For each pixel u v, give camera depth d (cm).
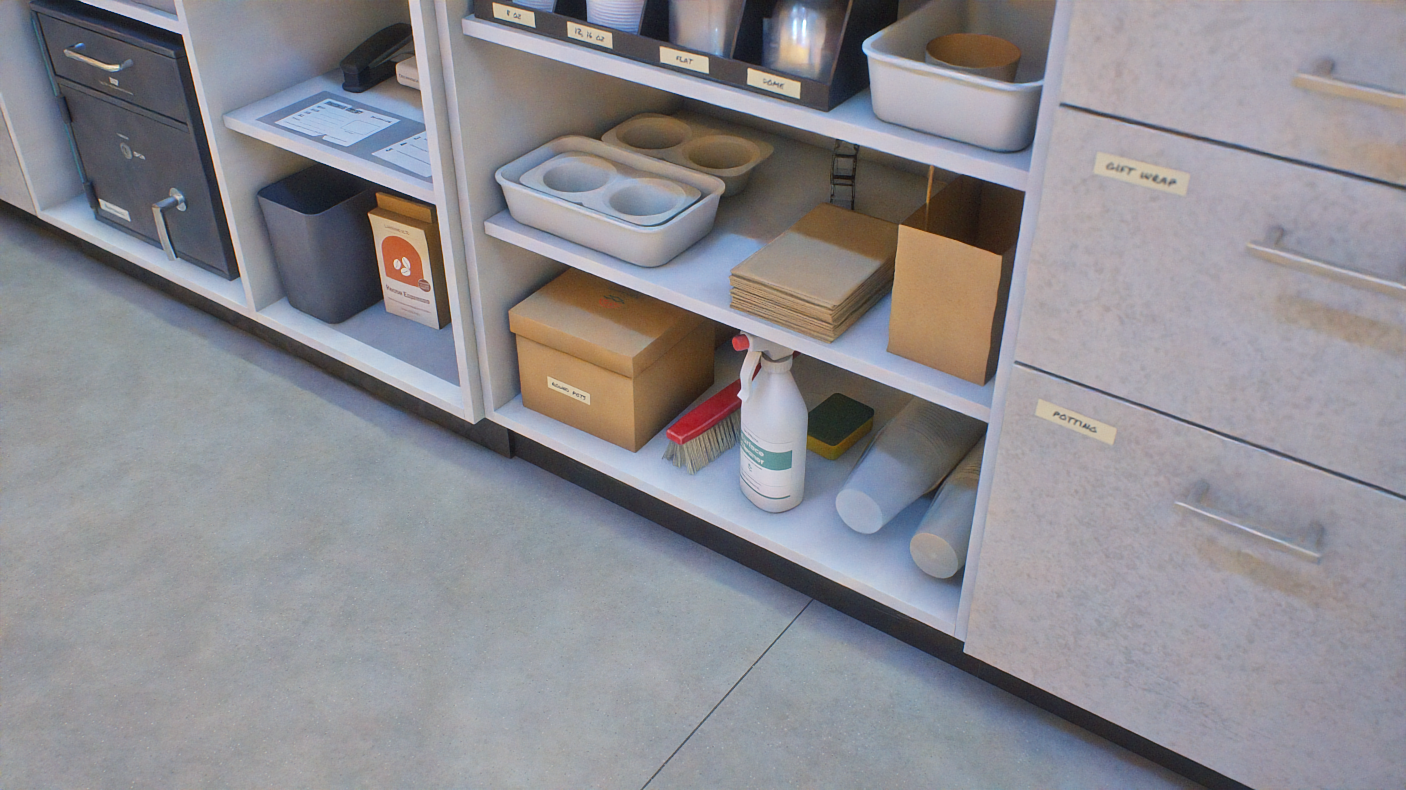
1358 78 89.7
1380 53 88.1
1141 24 96.7
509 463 184.9
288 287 194.1
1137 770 141.0
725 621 159.4
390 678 152.2
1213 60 94.9
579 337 161.8
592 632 158.1
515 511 176.4
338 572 166.8
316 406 196.4
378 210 186.3
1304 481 107.0
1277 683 118.4
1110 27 98.2
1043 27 131.0
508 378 175.4
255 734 145.6
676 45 130.1
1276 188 96.7
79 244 236.5
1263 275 100.5
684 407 175.0
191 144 190.8
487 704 148.9
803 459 155.1
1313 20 89.6
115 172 208.5
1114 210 105.3
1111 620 126.4
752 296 140.8
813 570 152.1
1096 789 139.0
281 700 149.6
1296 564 111.2
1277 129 94.6
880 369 133.6
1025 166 113.7
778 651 155.4
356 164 166.3
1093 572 124.8
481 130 154.1
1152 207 103.2
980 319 126.9
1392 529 104.5
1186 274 104.3
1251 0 91.3
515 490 180.0
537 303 168.4
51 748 144.1
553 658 154.6
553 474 182.8
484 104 153.0
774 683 151.3
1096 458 118.2
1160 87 98.2
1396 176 91.3
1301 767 121.4
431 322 191.6
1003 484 126.1
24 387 200.8
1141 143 101.2
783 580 164.2
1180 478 113.9
